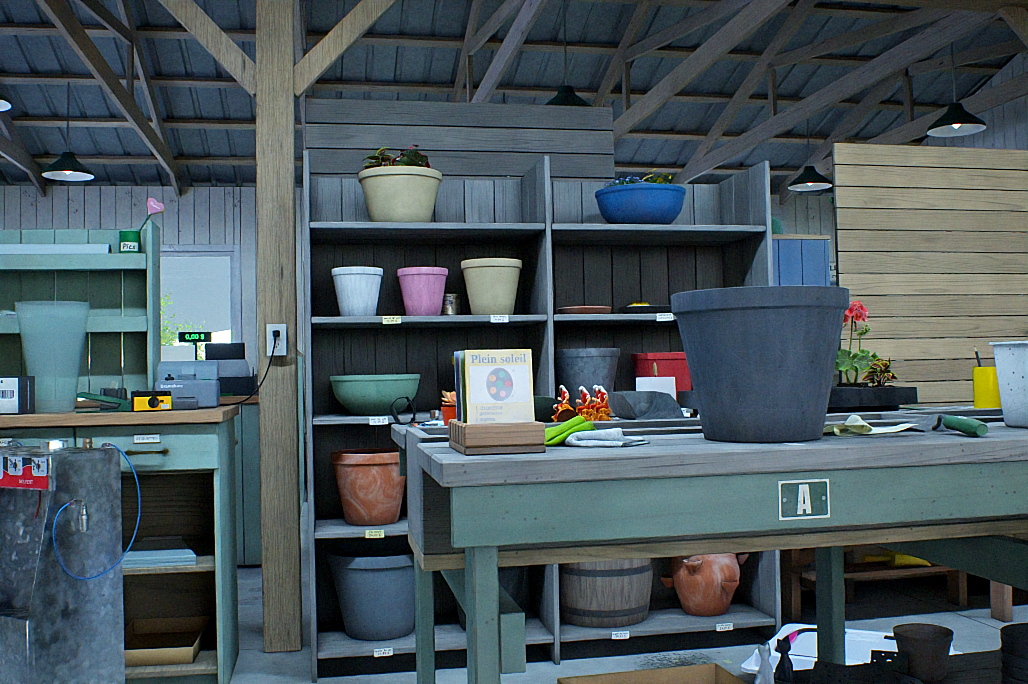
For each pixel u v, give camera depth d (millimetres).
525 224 3492
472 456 1482
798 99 8682
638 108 7238
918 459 1563
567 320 3512
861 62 8154
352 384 3419
